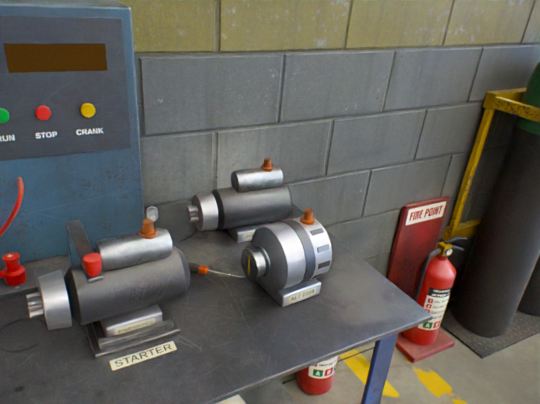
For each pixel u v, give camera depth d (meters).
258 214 1.155
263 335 0.887
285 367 0.823
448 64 1.614
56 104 0.918
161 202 1.311
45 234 1.025
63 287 0.780
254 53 1.252
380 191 1.739
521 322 2.215
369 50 1.431
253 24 1.211
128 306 0.830
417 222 1.899
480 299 2.038
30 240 1.015
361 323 0.938
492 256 1.946
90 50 0.904
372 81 1.486
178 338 0.866
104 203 1.057
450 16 1.524
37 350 0.820
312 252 0.927
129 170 1.050
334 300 0.995
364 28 1.383
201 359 0.825
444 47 1.575
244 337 0.879
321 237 0.946
